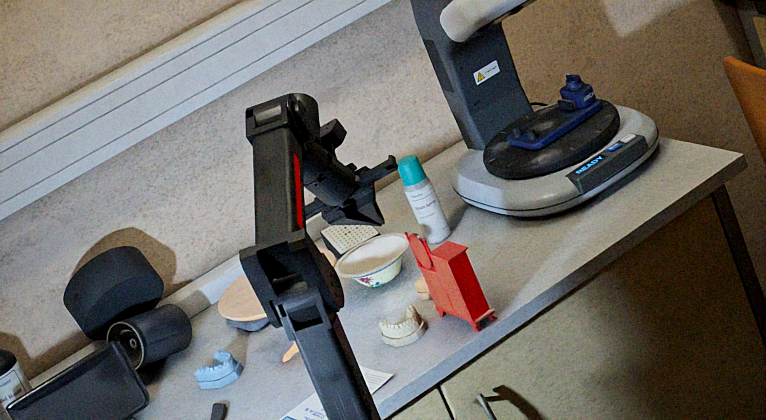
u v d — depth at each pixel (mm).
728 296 2530
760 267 3412
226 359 2453
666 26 3228
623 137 2578
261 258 1901
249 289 2408
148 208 2708
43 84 2599
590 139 2564
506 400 2333
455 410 2290
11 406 2333
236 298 2396
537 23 3071
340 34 2862
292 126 2036
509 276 2408
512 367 2333
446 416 2283
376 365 2306
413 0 2690
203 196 2757
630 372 2444
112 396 2396
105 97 2591
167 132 2714
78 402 2374
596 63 3149
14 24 2566
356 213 2193
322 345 1912
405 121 2944
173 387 2488
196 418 2362
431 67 2962
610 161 2522
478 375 2305
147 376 2561
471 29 2481
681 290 2481
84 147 2580
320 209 2190
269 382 2382
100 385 2386
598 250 2376
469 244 2566
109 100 2595
